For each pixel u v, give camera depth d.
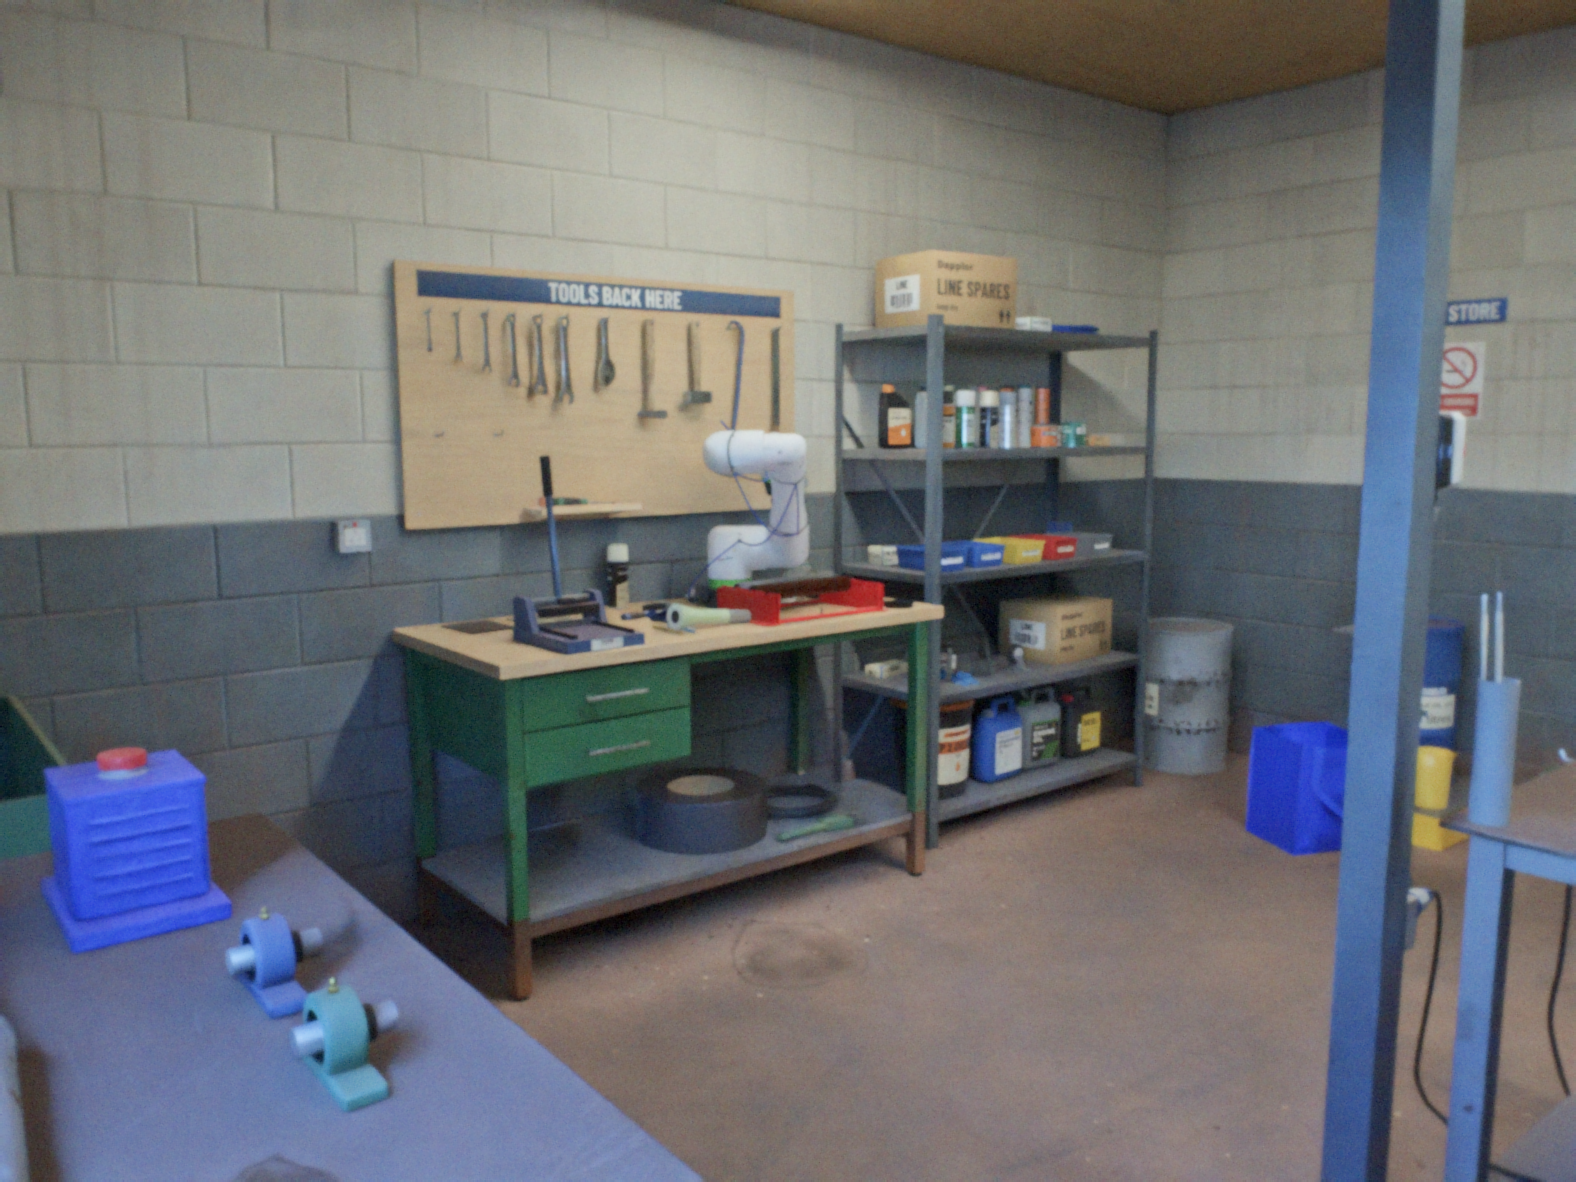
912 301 4.207
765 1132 2.544
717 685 4.239
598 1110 0.990
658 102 3.862
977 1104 2.645
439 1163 0.918
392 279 3.404
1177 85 4.975
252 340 3.194
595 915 3.264
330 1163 0.918
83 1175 0.902
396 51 3.343
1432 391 1.900
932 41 4.397
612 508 3.738
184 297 3.084
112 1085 1.027
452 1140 0.948
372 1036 1.049
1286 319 5.109
